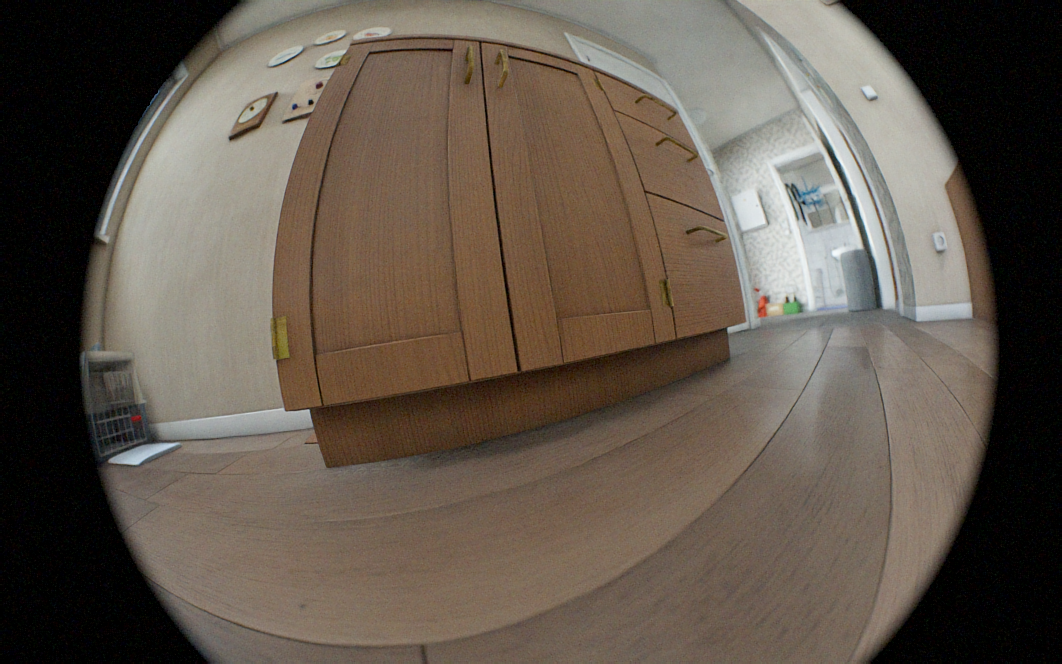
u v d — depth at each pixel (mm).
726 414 264
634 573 95
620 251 363
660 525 127
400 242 245
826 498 76
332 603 62
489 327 278
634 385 438
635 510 149
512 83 293
